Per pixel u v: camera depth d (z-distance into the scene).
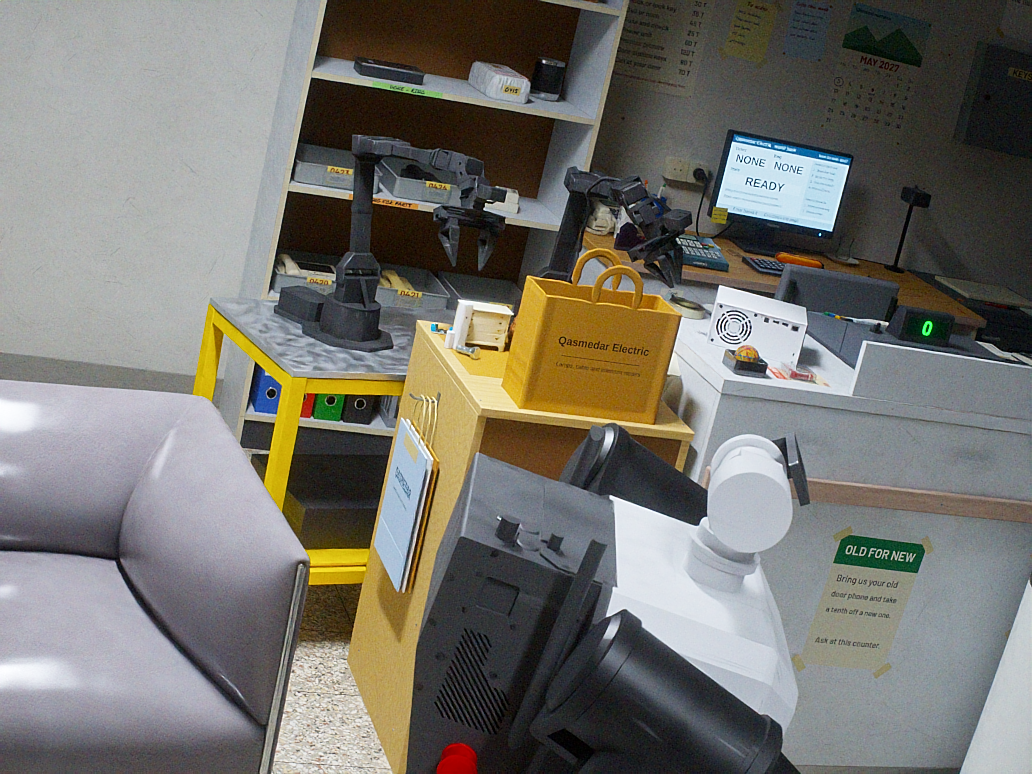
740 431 3.384
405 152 3.729
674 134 5.425
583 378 3.297
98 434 3.023
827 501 3.475
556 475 3.339
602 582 1.343
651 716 1.194
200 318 5.214
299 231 5.195
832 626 3.609
